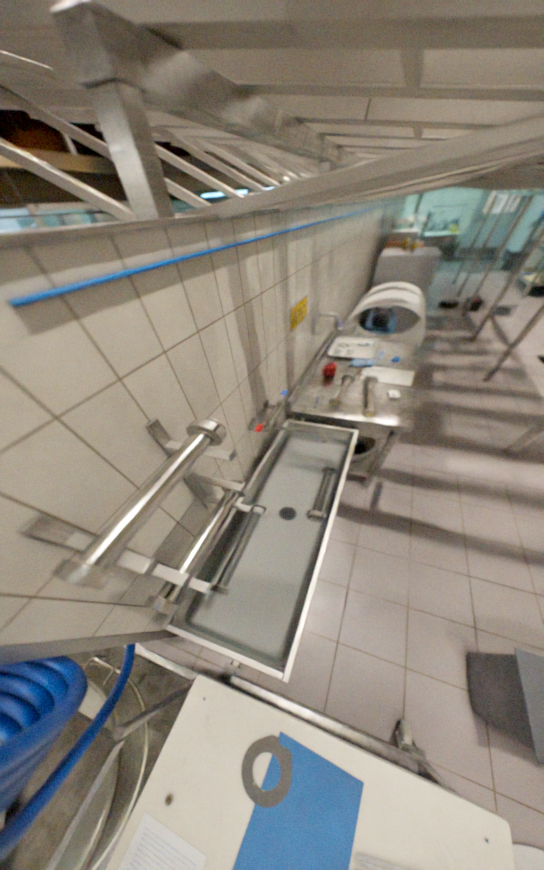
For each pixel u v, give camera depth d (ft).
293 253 2.990
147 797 2.161
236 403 2.762
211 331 1.979
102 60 1.062
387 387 5.108
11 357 0.927
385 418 4.395
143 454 1.690
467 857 1.882
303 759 2.255
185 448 1.611
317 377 5.567
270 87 1.748
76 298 1.063
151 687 3.570
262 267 2.417
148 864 1.936
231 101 1.698
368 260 9.666
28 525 1.139
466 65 1.451
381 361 5.936
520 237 23.049
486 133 1.112
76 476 1.297
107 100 1.163
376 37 1.075
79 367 1.155
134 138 1.244
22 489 1.087
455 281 20.285
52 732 1.082
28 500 1.121
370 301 6.812
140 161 1.305
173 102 1.381
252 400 3.154
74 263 1.021
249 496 3.751
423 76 1.517
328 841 1.958
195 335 1.820
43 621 1.367
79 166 18.547
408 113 2.289
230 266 1.959
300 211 2.829
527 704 2.778
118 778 2.602
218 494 3.038
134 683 3.606
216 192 27.447
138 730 3.140
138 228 1.189
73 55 1.075
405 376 5.344
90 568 1.104
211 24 1.091
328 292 5.192
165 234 1.360
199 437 1.687
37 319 0.964
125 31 1.077
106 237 1.100
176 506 2.256
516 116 2.146
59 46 1.404
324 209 3.526
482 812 2.015
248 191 29.639
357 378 5.435
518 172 5.457
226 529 3.231
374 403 4.493
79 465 1.294
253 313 2.519
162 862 1.938
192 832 2.026
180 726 2.449
